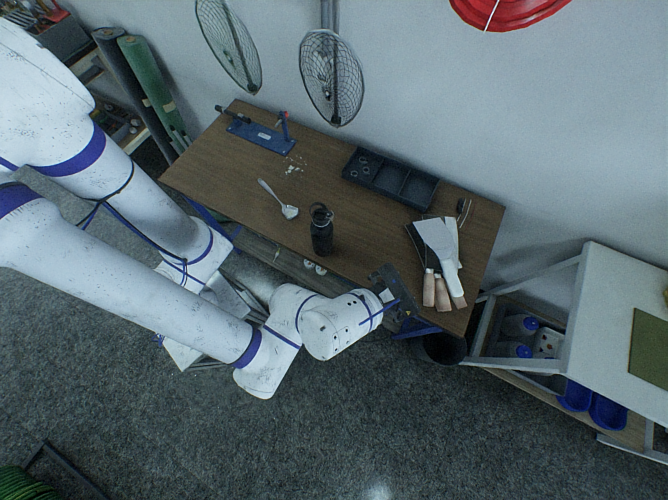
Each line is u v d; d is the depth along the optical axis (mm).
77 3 1252
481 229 942
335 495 1327
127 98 1863
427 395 1491
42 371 1576
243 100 1247
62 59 1299
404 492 1327
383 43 735
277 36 879
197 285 851
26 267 333
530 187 884
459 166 955
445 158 956
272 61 974
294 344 555
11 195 319
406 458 1381
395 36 706
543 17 481
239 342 491
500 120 753
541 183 853
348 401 1487
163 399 1507
